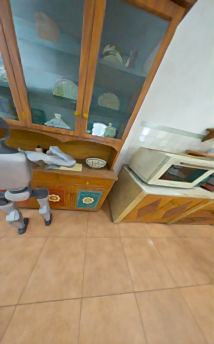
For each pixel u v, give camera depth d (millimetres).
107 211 1309
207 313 628
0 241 788
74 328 501
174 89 737
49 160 477
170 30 397
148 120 879
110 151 1070
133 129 928
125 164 1217
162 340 513
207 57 633
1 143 378
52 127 632
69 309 551
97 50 424
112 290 648
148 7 361
